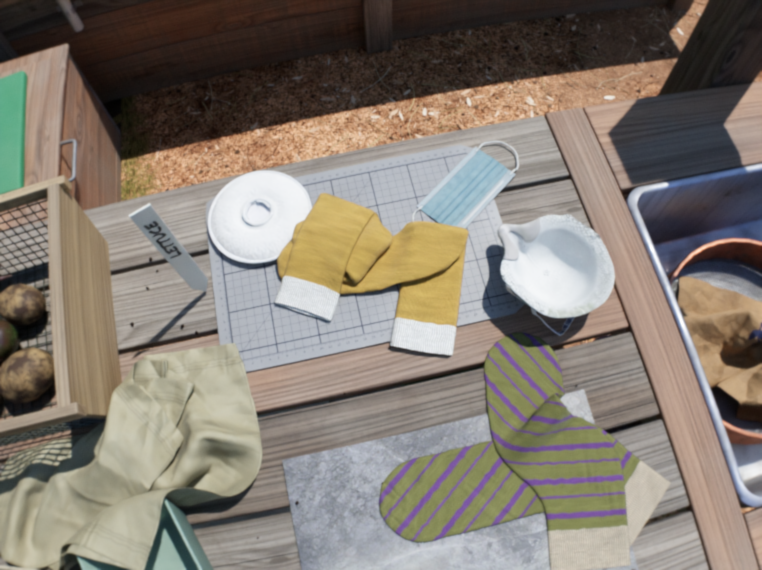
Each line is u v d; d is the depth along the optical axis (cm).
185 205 74.0
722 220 88.8
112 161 172.6
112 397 59.1
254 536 58.5
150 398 60.4
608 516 57.6
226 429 61.2
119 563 50.9
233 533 58.6
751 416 78.0
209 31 174.6
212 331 67.9
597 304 62.4
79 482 57.1
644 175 74.1
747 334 78.3
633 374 64.0
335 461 61.2
